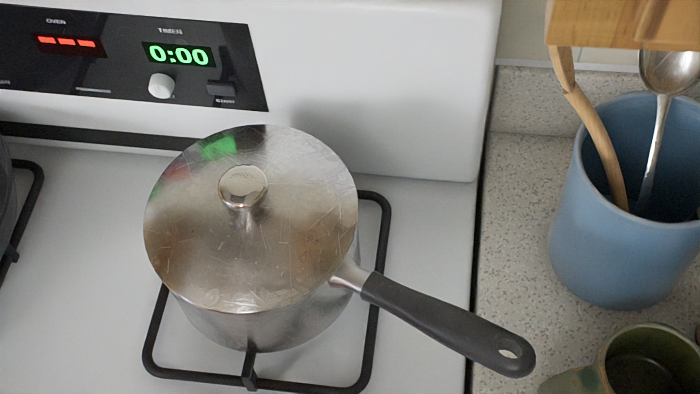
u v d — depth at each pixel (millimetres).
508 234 804
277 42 689
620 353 727
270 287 634
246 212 655
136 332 780
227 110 784
